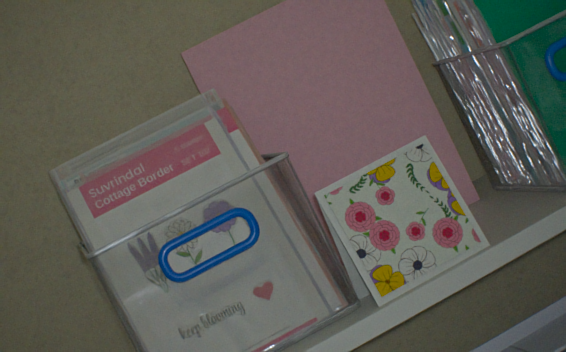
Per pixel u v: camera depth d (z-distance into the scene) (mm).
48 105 1336
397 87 1286
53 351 1335
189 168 1131
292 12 1280
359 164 1295
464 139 1428
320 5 1279
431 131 1291
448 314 1423
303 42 1283
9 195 1327
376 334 1037
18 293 1329
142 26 1357
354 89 1287
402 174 1081
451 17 1194
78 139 1342
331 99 1289
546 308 1219
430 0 1244
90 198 1121
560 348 1129
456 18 1180
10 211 1328
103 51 1348
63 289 1338
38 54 1334
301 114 1291
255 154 1149
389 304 1041
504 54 1117
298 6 1279
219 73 1288
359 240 1063
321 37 1282
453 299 1424
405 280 1056
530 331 1215
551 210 1082
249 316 1080
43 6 1336
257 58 1285
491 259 1057
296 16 1280
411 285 1056
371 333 1036
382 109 1289
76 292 1341
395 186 1078
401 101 1288
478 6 1121
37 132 1334
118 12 1351
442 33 1246
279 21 1281
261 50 1284
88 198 1121
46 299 1334
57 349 1336
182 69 1365
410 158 1085
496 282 1434
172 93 1363
